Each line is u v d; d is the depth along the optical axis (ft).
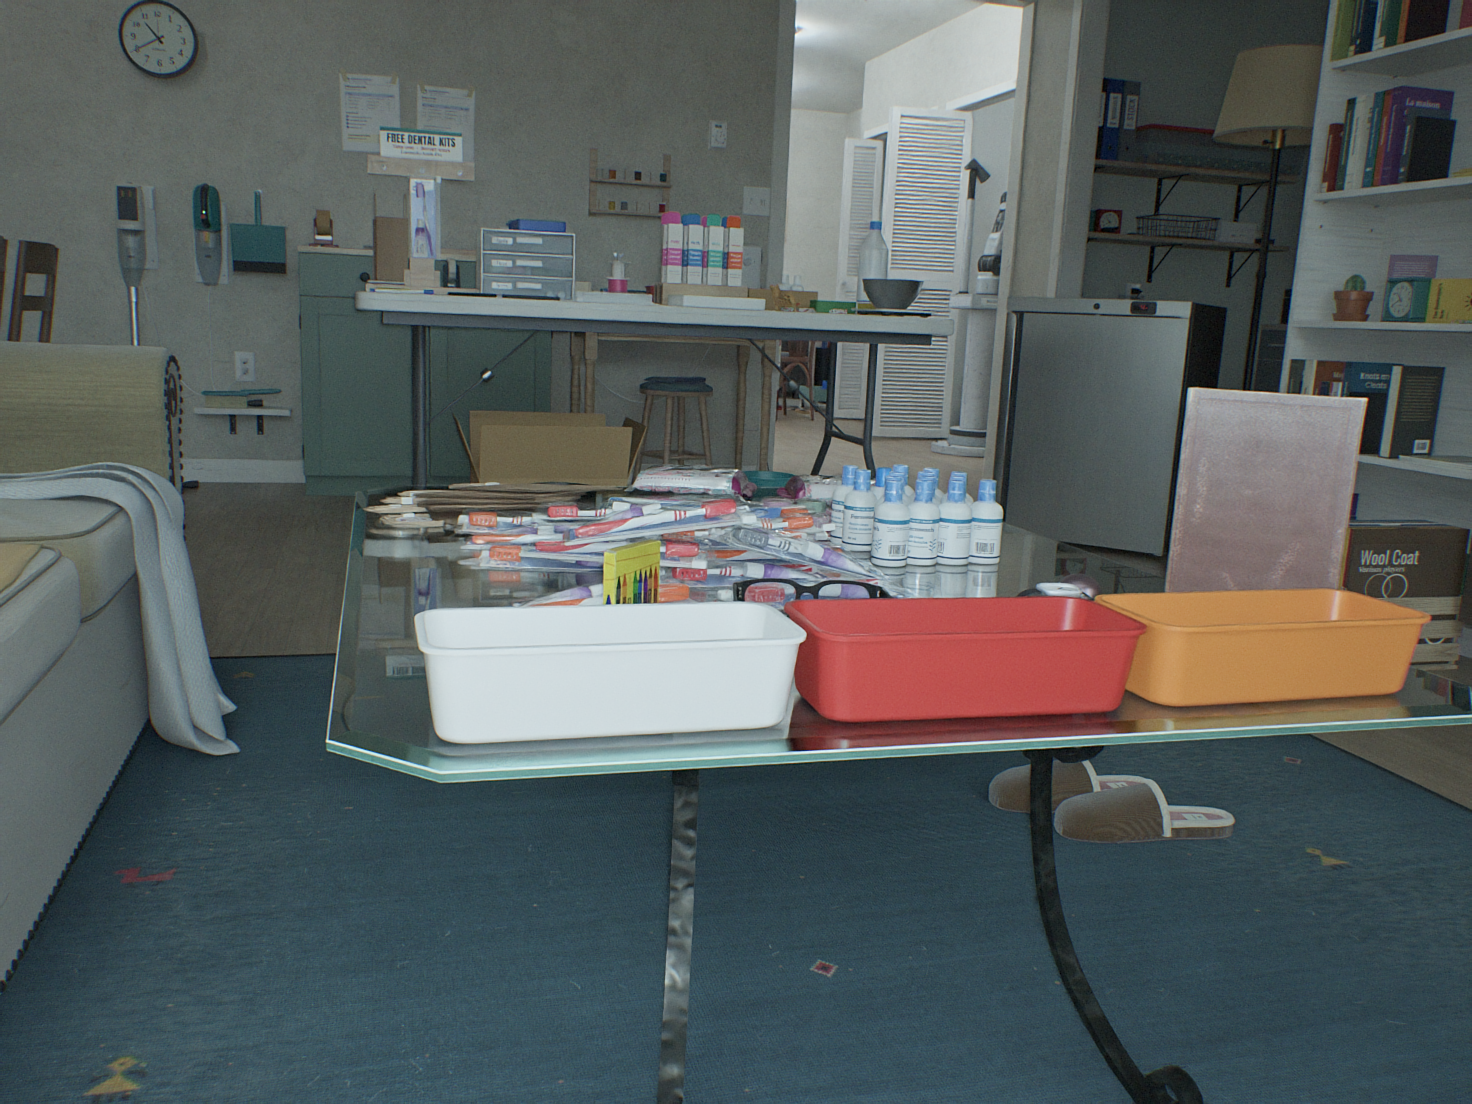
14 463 6.393
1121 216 18.074
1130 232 18.644
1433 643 9.289
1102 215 18.054
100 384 6.388
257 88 15.114
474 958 4.524
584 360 15.475
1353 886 5.456
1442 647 9.270
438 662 2.650
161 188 15.055
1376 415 10.832
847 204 29.592
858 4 24.471
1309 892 5.377
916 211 25.189
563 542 4.408
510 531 5.049
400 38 15.427
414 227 10.245
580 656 2.719
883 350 25.641
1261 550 3.943
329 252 14.433
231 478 15.904
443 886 5.073
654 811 5.935
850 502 5.212
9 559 4.399
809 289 38.108
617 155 16.414
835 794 6.251
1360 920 5.136
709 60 16.484
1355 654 3.335
